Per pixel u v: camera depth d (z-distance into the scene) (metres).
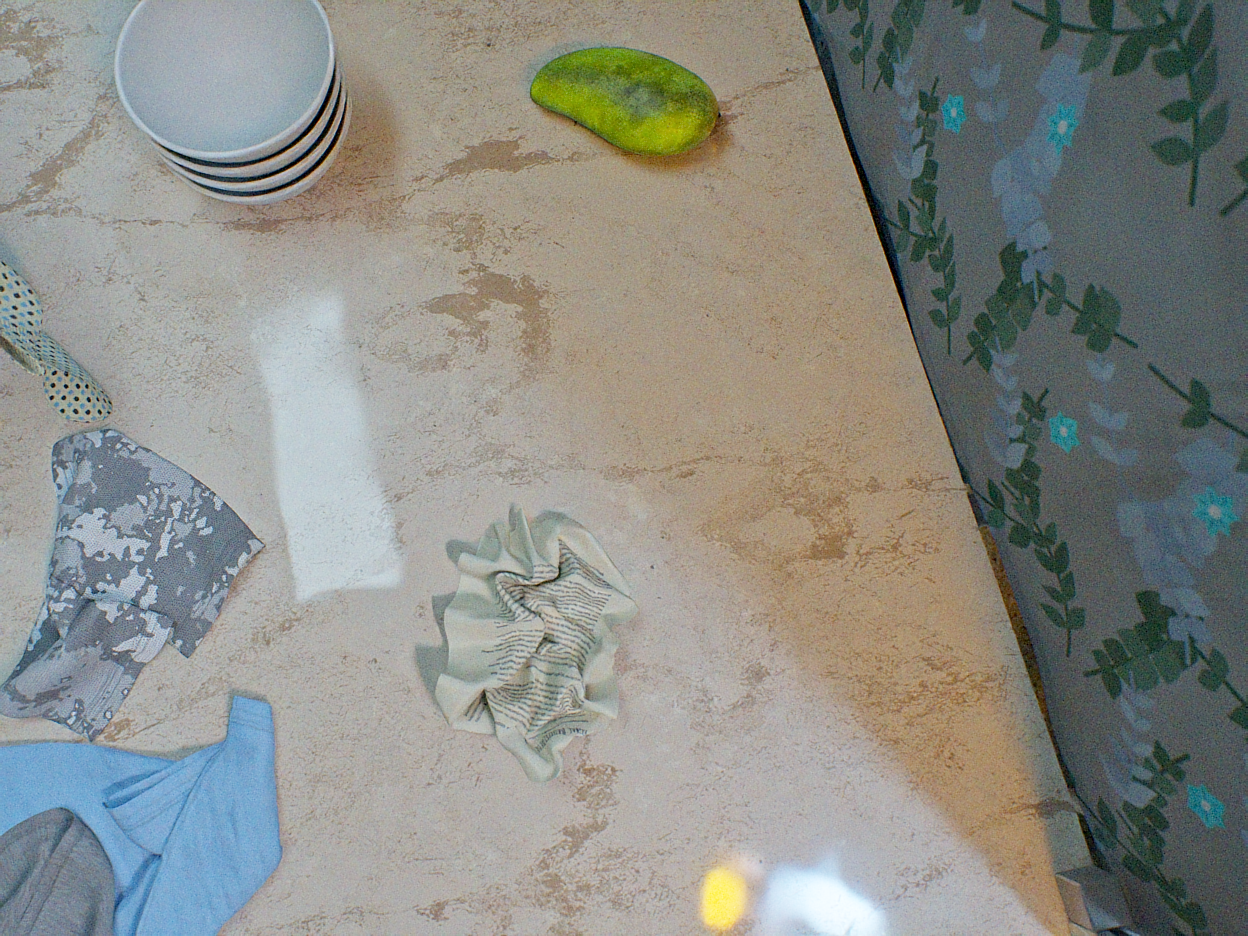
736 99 0.689
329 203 0.680
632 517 0.625
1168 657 0.478
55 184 0.689
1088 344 0.474
